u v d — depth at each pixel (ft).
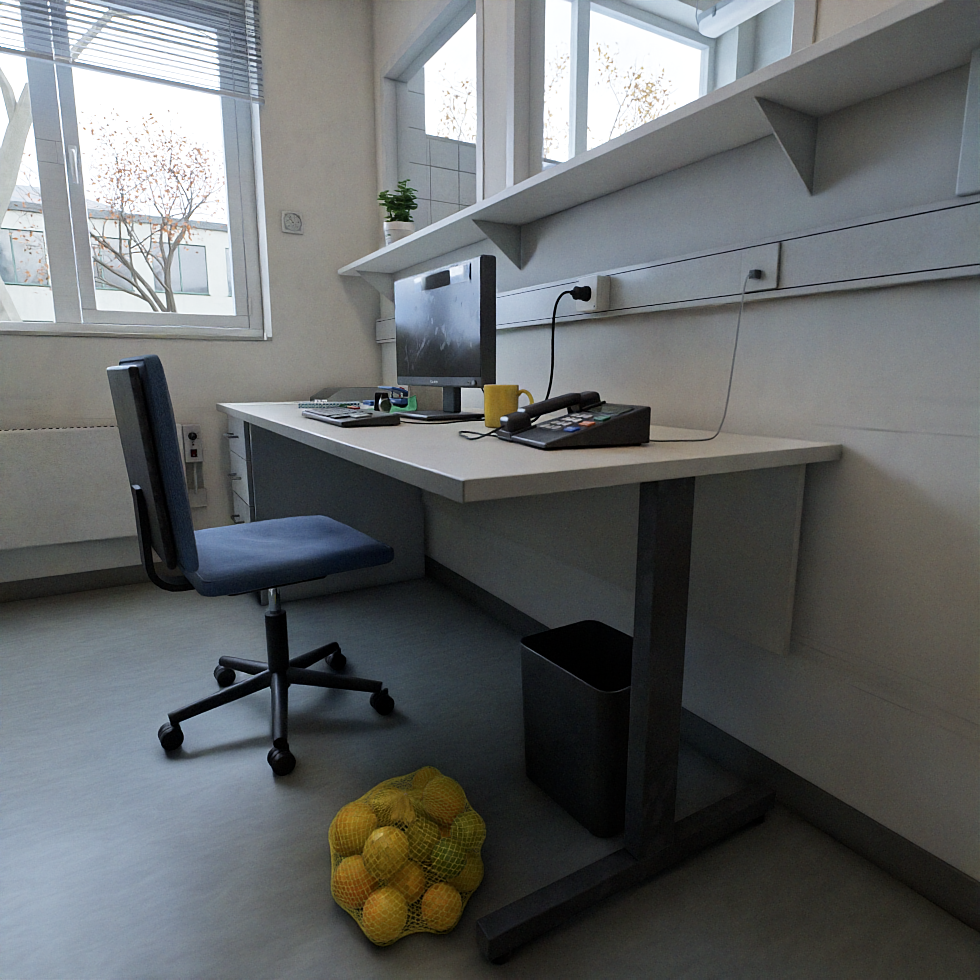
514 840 3.851
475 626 7.124
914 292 3.215
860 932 3.204
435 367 5.577
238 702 5.468
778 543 3.877
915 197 3.170
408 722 5.160
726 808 3.845
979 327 2.985
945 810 3.306
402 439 3.826
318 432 4.280
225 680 5.734
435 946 3.132
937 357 3.152
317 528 5.334
